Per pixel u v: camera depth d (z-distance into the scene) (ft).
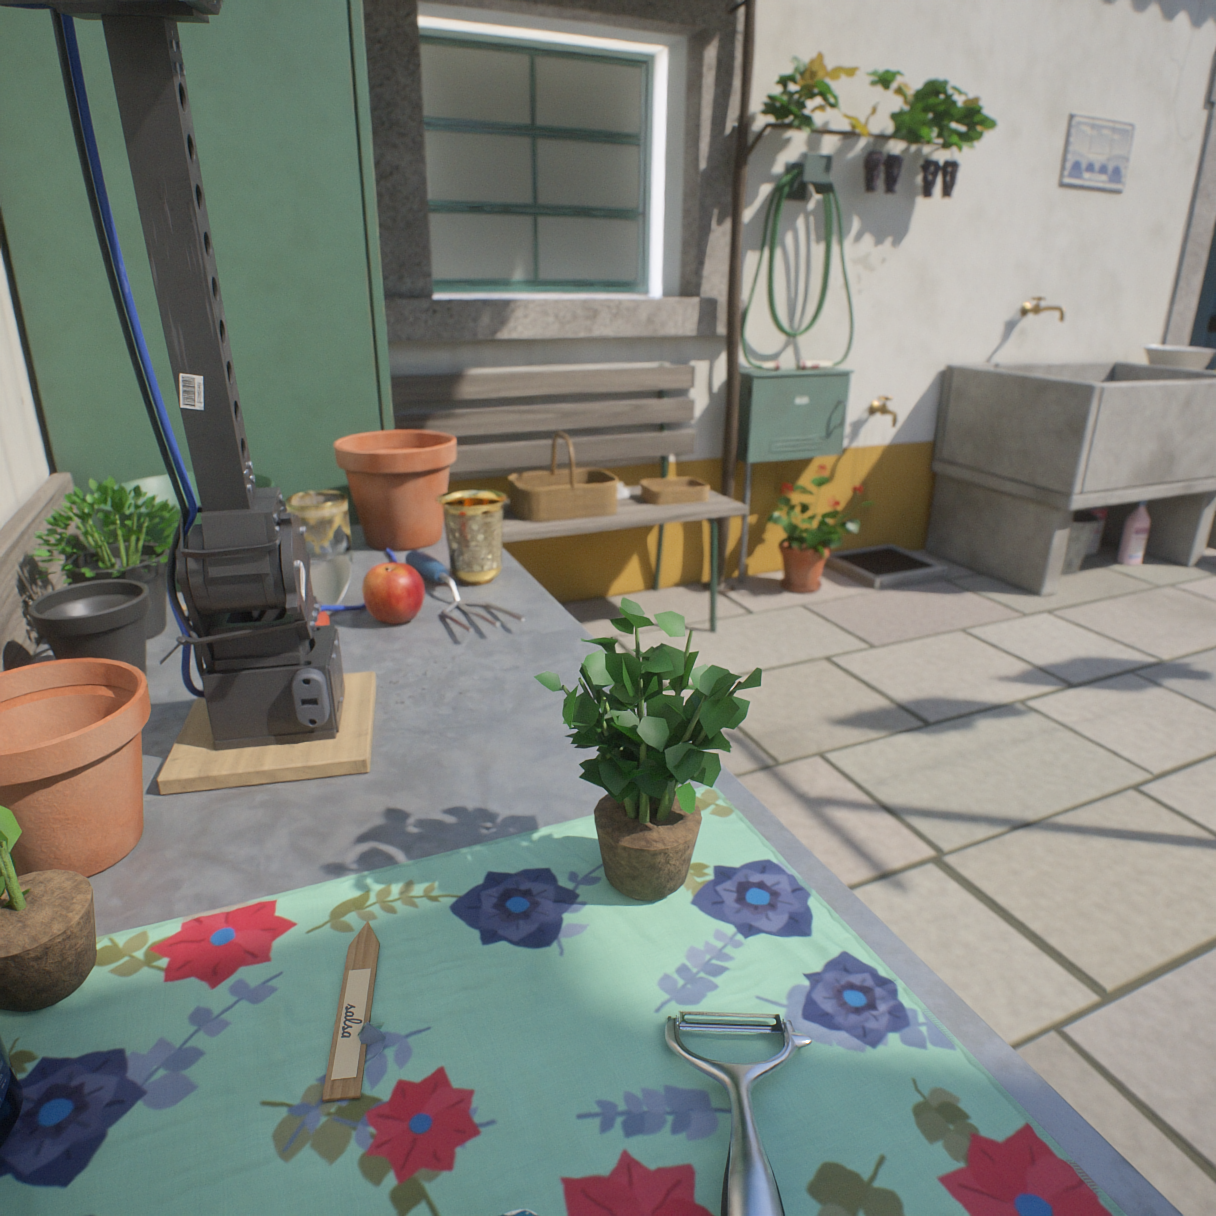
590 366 9.487
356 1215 1.093
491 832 1.900
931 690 8.211
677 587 10.937
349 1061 1.309
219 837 1.865
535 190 9.672
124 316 1.748
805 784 6.651
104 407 3.693
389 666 2.715
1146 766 6.895
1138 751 7.123
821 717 7.687
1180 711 7.803
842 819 6.213
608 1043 1.364
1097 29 10.732
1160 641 9.378
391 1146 1.188
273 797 2.016
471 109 9.106
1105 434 9.860
